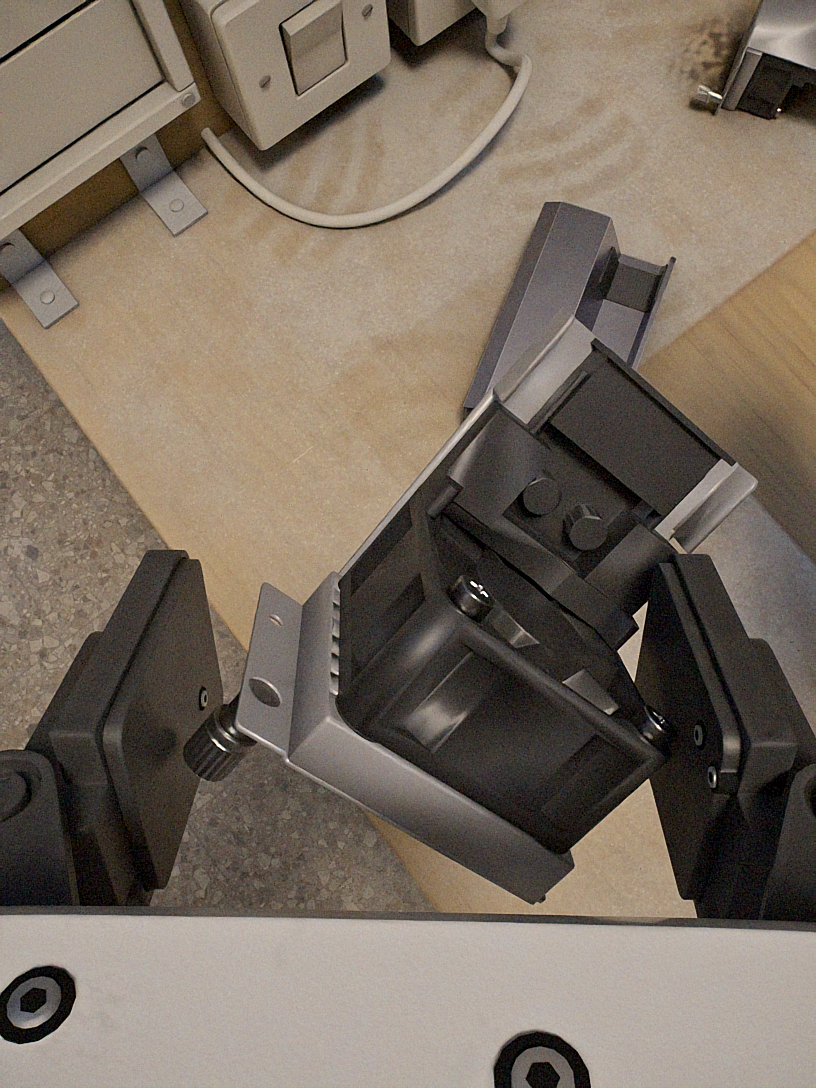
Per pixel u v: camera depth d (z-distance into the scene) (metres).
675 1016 0.054
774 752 0.091
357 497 0.423
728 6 0.470
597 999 0.055
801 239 0.441
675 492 0.131
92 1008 0.055
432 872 0.386
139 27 0.362
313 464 0.427
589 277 0.409
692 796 0.105
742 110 0.457
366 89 0.469
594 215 0.415
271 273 0.449
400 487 0.423
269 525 0.422
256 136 0.425
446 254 0.447
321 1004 0.055
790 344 0.429
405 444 0.427
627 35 0.469
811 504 0.413
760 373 0.427
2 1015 0.054
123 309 0.449
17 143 0.369
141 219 0.459
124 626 0.109
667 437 0.127
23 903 0.078
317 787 1.134
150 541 1.211
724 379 0.427
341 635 0.120
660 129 0.457
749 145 0.453
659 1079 0.051
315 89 0.423
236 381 0.438
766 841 0.089
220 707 0.116
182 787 0.118
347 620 0.122
